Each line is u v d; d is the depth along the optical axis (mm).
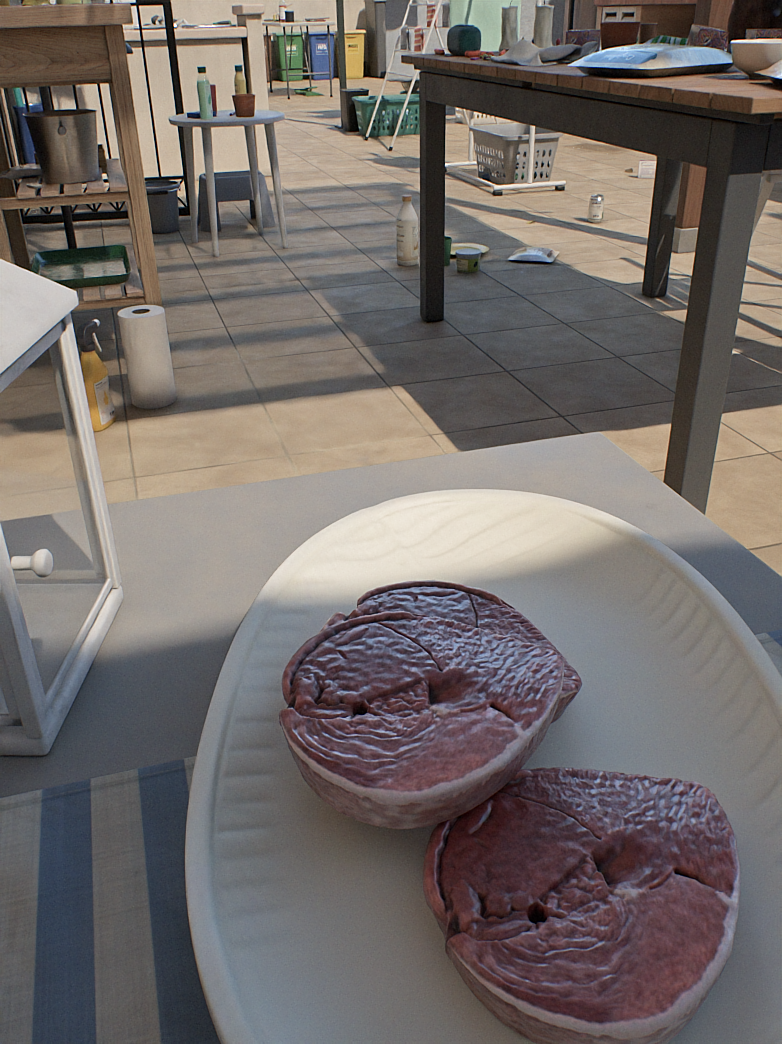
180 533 600
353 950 316
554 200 4578
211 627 508
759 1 2122
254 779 373
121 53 2286
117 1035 305
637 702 426
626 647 461
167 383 2277
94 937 338
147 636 502
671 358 2521
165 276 3425
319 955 312
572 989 276
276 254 3695
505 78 1976
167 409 2277
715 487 1850
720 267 1436
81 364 2108
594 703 426
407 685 368
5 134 4033
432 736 343
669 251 2975
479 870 317
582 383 2370
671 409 2207
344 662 380
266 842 349
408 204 3392
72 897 353
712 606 454
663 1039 275
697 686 425
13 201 2378
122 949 333
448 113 8396
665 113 1492
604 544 523
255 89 5198
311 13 12665
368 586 511
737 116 1329
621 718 416
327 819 367
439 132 2593
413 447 2049
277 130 7505
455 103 2340
